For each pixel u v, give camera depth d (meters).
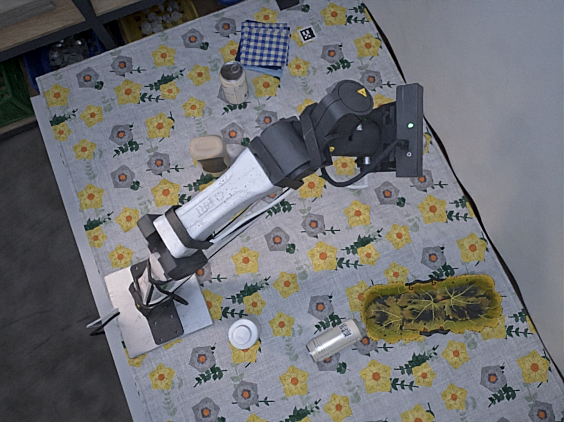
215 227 0.616
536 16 0.659
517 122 0.790
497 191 0.956
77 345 1.710
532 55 0.702
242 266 1.038
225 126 1.116
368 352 0.995
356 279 1.031
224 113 1.123
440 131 1.088
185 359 0.992
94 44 1.863
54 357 1.701
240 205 0.589
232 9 1.190
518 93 0.765
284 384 0.981
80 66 1.153
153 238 0.627
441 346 0.998
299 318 1.012
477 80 0.859
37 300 1.748
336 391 0.977
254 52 1.147
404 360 0.992
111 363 1.696
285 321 1.010
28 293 1.754
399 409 0.969
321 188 1.080
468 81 0.886
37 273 1.771
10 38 1.388
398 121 0.567
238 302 1.020
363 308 0.990
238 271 1.036
